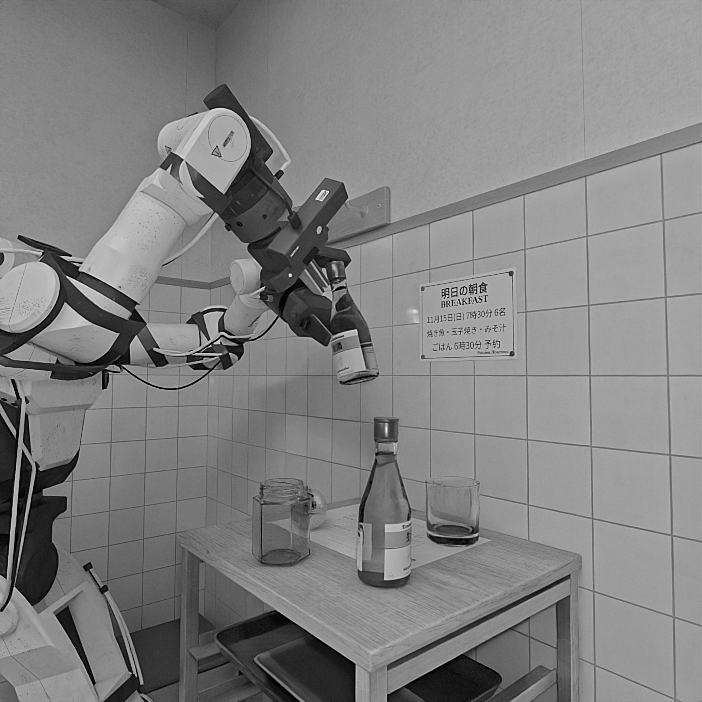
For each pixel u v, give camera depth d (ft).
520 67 2.706
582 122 2.433
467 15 2.995
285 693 2.176
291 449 4.265
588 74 2.418
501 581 2.017
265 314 4.680
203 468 5.503
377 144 3.571
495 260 2.785
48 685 2.534
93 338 1.801
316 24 4.218
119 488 4.950
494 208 2.802
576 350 2.416
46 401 2.577
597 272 2.353
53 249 2.875
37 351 1.840
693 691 1.993
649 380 2.165
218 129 1.826
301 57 4.376
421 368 3.174
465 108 2.982
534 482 2.557
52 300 1.650
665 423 2.111
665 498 2.100
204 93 5.673
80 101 4.853
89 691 2.527
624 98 2.286
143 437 5.114
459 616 1.758
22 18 4.565
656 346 2.149
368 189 3.628
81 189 4.832
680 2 2.121
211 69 5.737
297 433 4.205
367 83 3.681
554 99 2.549
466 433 2.891
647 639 2.129
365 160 3.666
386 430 2.007
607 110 2.343
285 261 1.961
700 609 1.988
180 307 5.409
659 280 2.149
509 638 2.630
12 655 2.465
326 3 4.118
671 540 2.076
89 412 4.805
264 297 2.873
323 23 4.140
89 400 2.972
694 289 2.048
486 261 2.830
